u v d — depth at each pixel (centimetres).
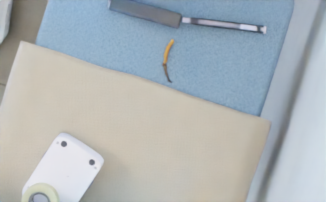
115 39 145.2
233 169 143.7
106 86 145.6
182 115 144.4
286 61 175.5
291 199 120.6
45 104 147.1
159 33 144.2
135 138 145.7
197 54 143.7
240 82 143.1
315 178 108.1
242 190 144.2
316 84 129.5
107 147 146.4
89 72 145.7
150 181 145.9
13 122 147.7
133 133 145.7
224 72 143.4
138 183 146.1
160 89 144.5
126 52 145.1
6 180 148.7
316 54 138.2
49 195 141.6
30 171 148.2
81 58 146.1
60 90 146.6
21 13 234.8
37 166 143.0
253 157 143.6
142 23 144.5
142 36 144.6
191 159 144.8
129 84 145.1
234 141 143.6
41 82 146.8
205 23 142.5
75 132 146.8
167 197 145.7
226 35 142.9
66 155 141.7
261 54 142.4
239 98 143.4
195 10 143.2
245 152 143.2
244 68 142.9
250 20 142.2
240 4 142.2
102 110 146.0
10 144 148.1
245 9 142.2
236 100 143.4
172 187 145.5
